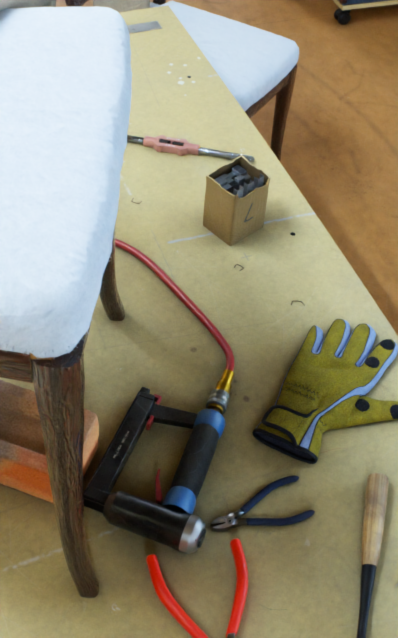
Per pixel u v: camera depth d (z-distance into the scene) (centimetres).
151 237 152.1
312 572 115.0
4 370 83.8
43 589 111.1
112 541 116.2
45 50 98.2
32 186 84.1
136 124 171.2
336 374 133.4
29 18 103.2
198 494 121.6
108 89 95.7
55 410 85.5
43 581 111.8
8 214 81.3
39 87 93.5
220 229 151.6
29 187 83.9
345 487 123.6
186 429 128.2
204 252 150.6
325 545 117.7
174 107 175.3
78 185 85.2
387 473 125.4
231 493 122.0
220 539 117.4
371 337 139.5
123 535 116.9
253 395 132.7
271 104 317.3
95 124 91.3
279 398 130.7
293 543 117.6
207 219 153.0
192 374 134.5
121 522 114.9
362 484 124.0
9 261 78.3
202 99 177.5
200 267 148.4
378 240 276.6
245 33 255.2
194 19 257.8
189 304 141.8
